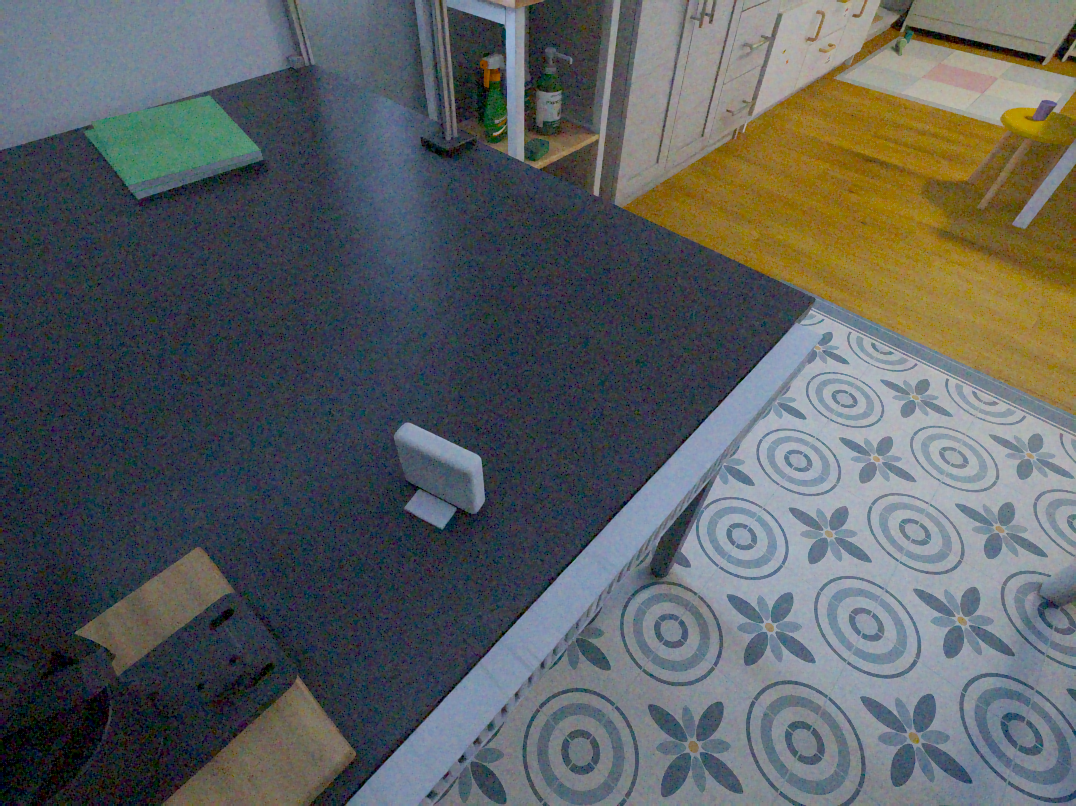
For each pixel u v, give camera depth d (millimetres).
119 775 270
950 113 2665
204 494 436
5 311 570
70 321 562
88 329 555
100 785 262
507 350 547
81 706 259
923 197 2143
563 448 471
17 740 247
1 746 246
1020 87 2878
